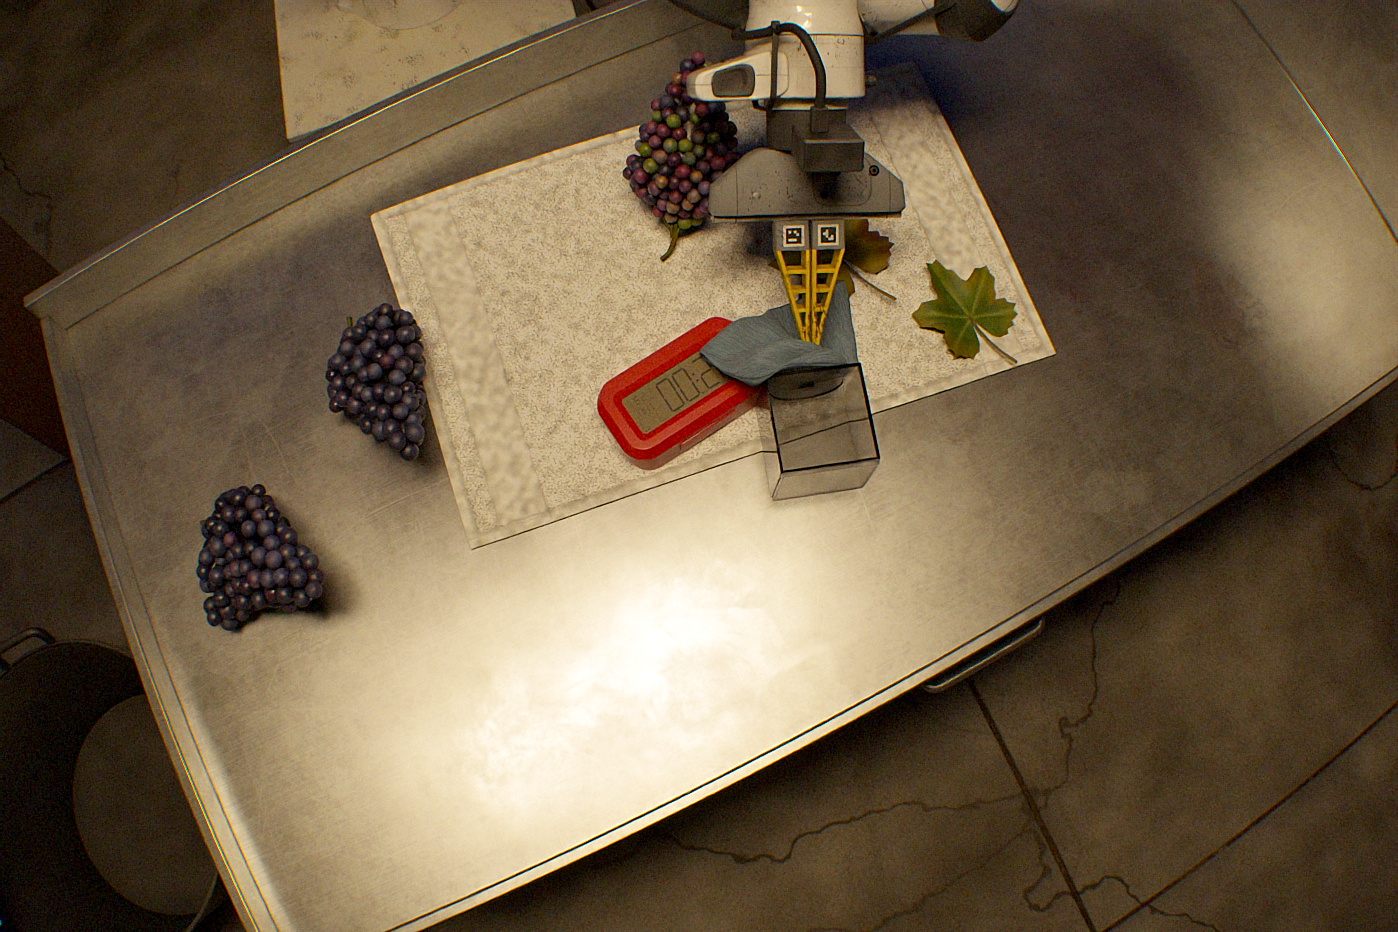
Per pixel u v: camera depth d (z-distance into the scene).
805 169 0.713
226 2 2.035
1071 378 0.924
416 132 0.949
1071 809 1.682
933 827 1.672
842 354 0.907
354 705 0.839
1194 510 0.879
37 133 1.953
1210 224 0.970
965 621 0.869
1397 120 0.898
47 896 1.412
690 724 0.844
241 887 0.766
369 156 0.945
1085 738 1.711
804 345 0.833
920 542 0.884
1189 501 0.900
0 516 1.748
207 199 0.871
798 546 0.881
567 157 0.957
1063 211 0.965
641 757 0.837
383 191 0.950
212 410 0.896
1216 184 0.982
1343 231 0.978
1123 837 1.670
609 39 0.960
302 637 0.851
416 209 0.941
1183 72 1.017
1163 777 1.696
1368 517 1.820
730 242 0.940
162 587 0.856
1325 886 1.645
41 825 1.511
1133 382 0.925
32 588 1.718
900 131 0.974
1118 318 0.940
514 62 0.925
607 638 0.859
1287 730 1.718
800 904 1.638
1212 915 1.635
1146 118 0.998
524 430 0.893
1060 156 0.981
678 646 0.859
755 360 0.833
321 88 1.099
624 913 1.628
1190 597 1.774
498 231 0.937
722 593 0.870
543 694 0.847
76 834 1.598
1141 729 1.716
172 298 0.921
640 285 0.927
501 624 0.859
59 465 1.782
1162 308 0.945
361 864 0.808
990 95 0.995
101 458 0.882
